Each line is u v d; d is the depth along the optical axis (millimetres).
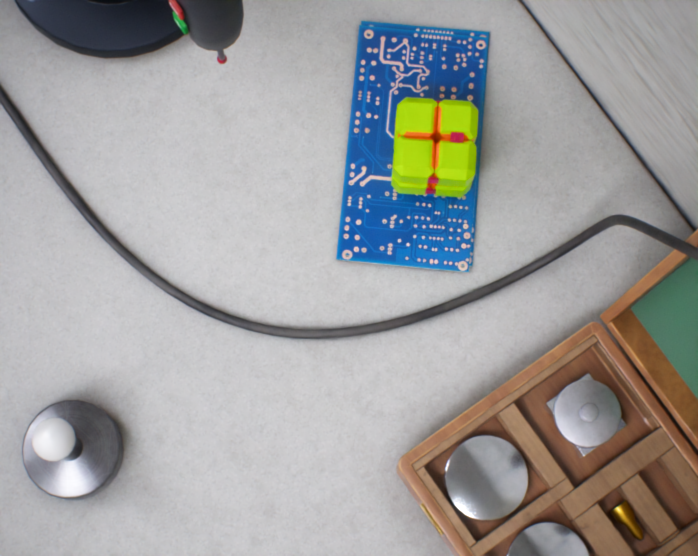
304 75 979
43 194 961
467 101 926
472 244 956
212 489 925
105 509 921
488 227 960
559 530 888
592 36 927
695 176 914
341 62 981
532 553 885
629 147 972
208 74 978
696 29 791
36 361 939
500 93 978
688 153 902
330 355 942
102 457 910
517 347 944
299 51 982
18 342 942
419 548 919
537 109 976
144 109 973
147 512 921
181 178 964
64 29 968
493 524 899
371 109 971
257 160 967
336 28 986
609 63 928
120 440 920
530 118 975
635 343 900
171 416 933
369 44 980
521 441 895
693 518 901
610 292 952
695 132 874
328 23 986
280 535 919
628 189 966
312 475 927
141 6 969
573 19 938
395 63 978
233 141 970
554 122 974
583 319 948
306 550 918
